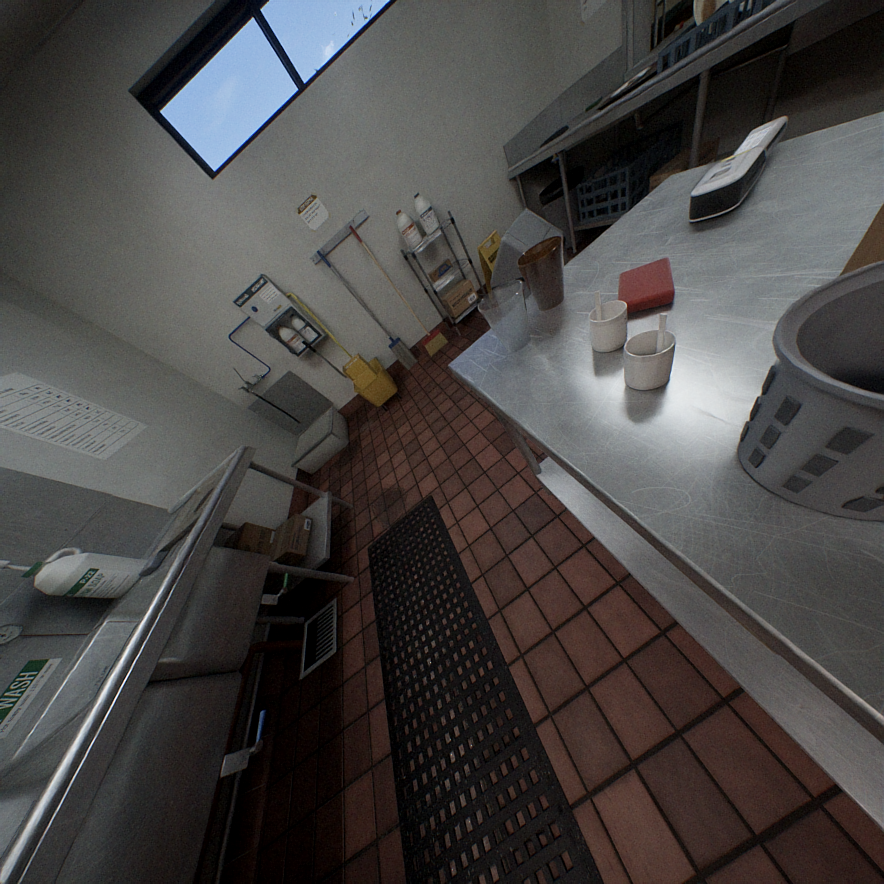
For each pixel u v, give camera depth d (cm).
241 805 98.9
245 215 189.0
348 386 294.3
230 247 194.9
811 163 36.5
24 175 146.1
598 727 69.0
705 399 25.4
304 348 237.1
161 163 162.2
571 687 76.2
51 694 80.5
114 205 163.7
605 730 68.1
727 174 36.9
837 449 13.0
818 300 13.9
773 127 39.3
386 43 172.0
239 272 204.6
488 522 124.0
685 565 19.8
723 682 62.8
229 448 211.1
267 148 176.0
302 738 110.3
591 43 186.6
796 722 43.5
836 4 90.1
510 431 76.3
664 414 26.7
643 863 54.9
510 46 196.4
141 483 144.3
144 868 50.2
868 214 27.6
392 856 75.4
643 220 52.1
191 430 193.6
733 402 23.9
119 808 52.2
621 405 30.0
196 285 198.8
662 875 53.1
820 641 14.4
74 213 159.4
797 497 17.4
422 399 236.4
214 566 94.4
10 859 40.6
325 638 134.4
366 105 183.4
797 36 99.1
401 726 92.7
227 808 88.4
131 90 145.9
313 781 98.3
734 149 166.3
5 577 91.3
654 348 28.8
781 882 47.1
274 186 186.9
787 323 14.0
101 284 179.4
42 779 68.7
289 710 121.6
